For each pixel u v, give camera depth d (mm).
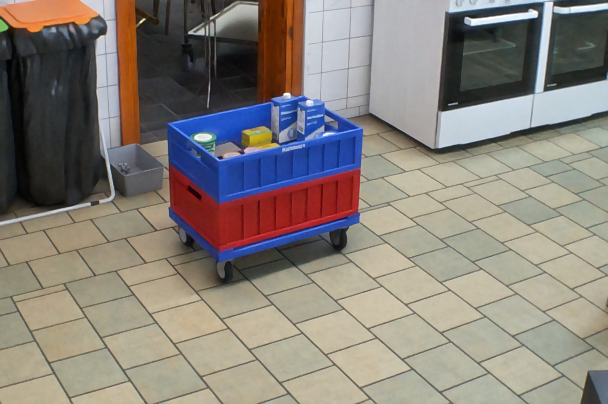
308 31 4680
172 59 5851
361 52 4895
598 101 5037
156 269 3611
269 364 3090
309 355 3139
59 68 3774
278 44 4735
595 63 5032
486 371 3065
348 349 3172
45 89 3781
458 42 4363
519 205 4152
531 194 4252
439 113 4504
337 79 4888
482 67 4879
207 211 3440
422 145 4723
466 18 4311
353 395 2950
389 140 4769
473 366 3090
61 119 3844
